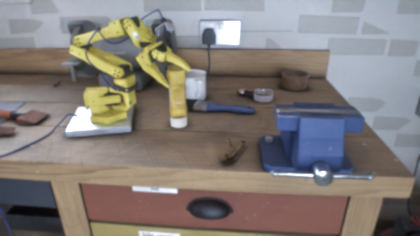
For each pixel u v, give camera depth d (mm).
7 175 628
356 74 1116
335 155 479
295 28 1071
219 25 1053
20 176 626
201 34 1071
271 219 656
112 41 949
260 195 633
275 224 661
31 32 1170
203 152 632
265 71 1119
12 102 916
